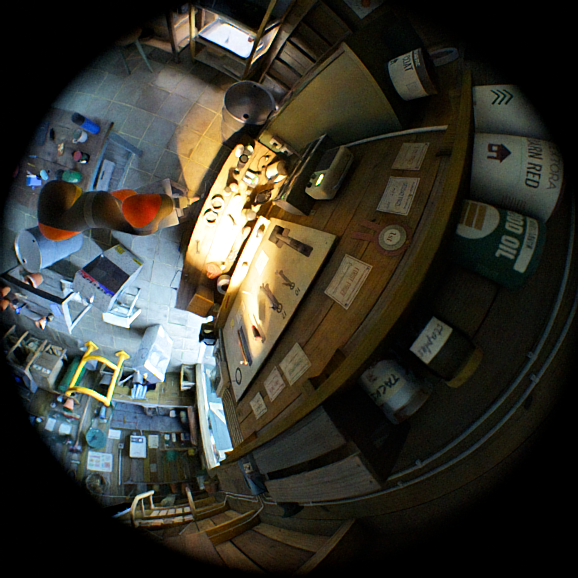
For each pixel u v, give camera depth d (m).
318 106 0.426
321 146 0.565
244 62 0.617
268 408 0.541
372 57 0.149
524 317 0.082
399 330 0.183
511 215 0.068
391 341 0.190
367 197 0.456
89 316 1.169
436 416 0.154
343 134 0.544
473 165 0.098
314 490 0.109
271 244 0.909
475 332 0.162
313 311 0.521
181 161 1.212
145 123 0.746
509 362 0.086
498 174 0.071
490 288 0.149
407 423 0.177
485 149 0.071
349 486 0.087
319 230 0.582
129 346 1.730
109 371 1.585
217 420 1.786
